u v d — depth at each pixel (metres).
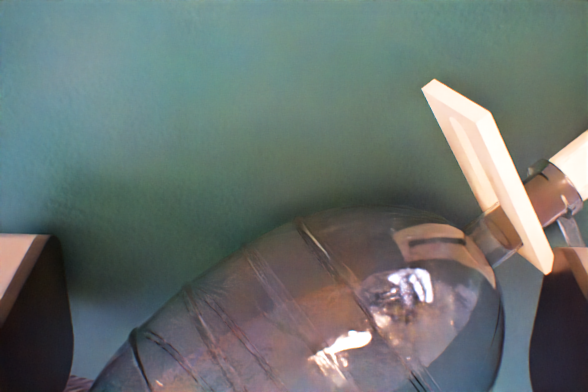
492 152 0.089
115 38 0.093
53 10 0.090
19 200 0.102
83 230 0.107
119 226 0.107
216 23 0.094
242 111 0.101
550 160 0.103
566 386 0.094
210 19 0.094
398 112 0.105
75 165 0.101
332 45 0.098
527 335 0.133
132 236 0.108
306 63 0.099
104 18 0.091
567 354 0.094
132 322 0.117
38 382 0.095
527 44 0.103
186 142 0.102
